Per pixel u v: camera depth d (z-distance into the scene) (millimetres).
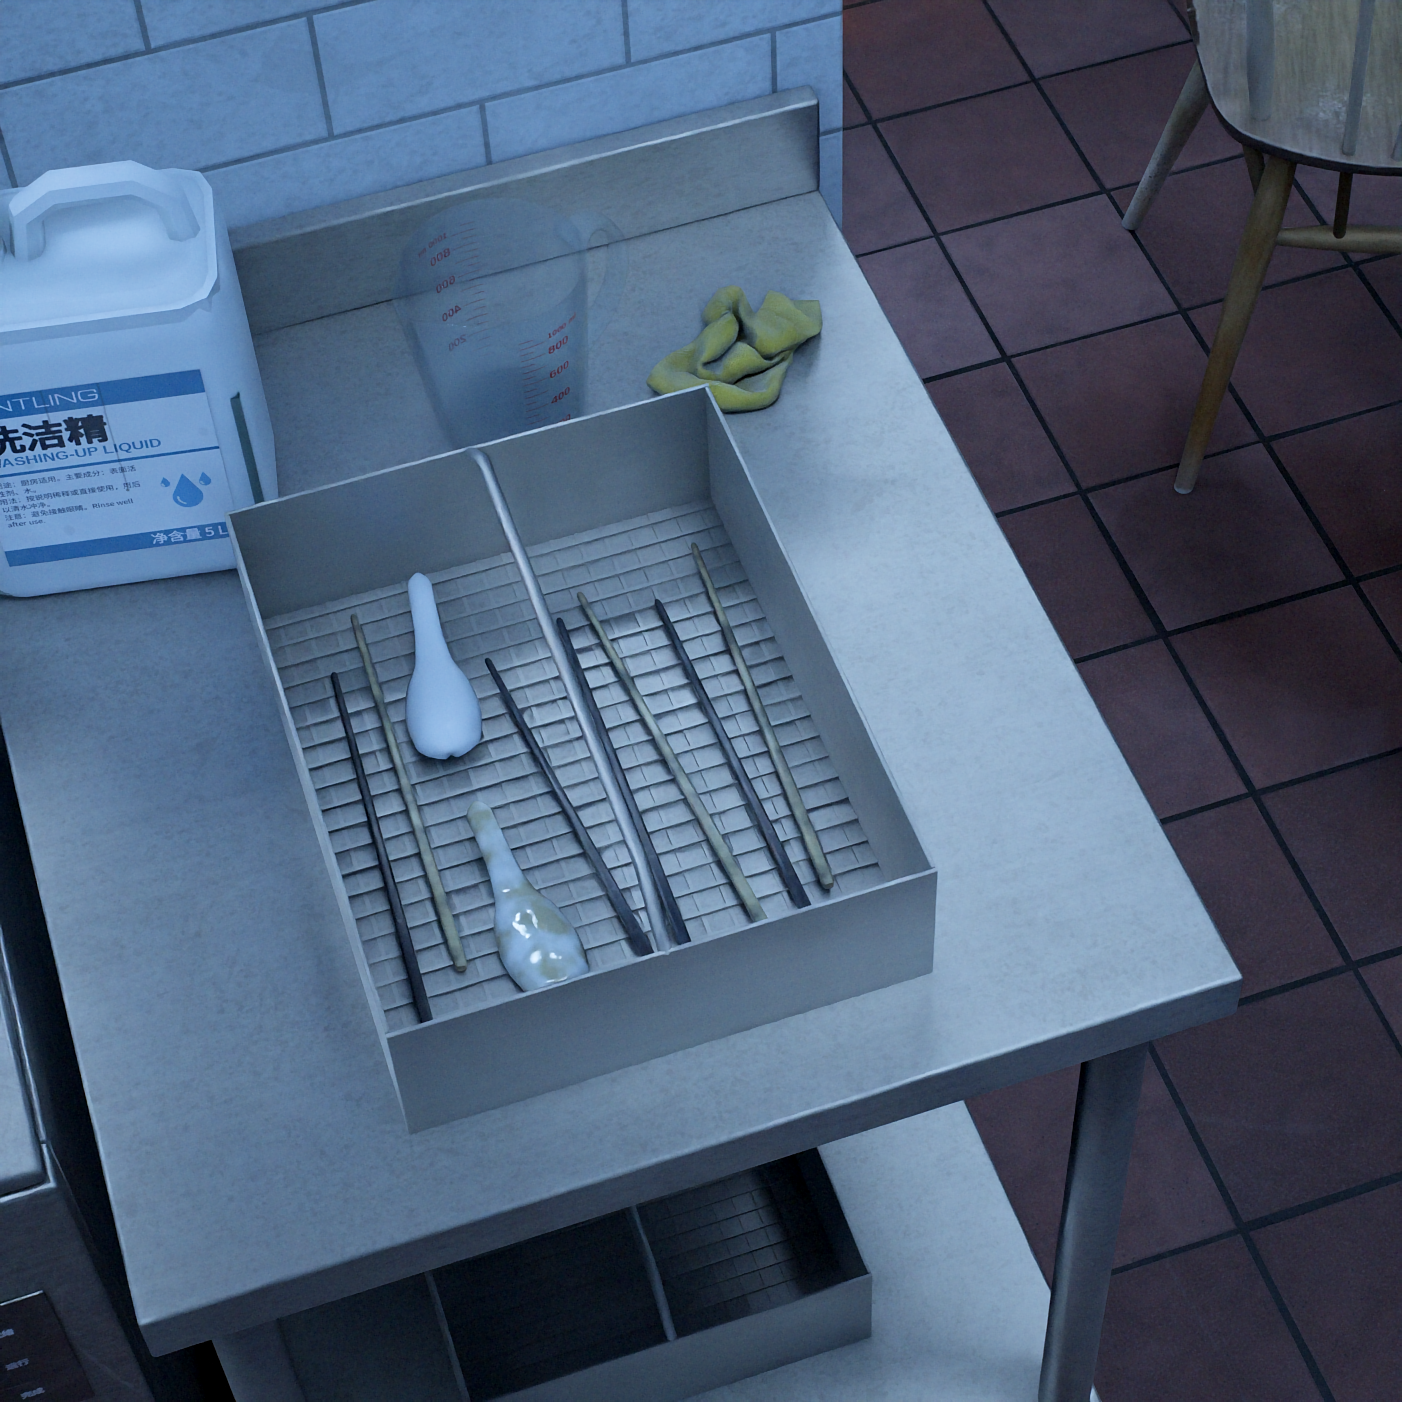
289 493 1810
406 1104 1495
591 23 1822
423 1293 2140
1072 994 1559
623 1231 2162
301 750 1557
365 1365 2106
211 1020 1569
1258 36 2544
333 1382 2098
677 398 1717
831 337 1879
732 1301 2127
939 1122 2214
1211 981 1561
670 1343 2002
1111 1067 1668
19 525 1704
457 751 1657
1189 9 2760
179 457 1680
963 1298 2121
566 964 1558
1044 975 1567
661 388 1841
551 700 1697
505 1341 2113
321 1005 1572
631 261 1931
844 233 3203
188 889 1624
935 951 1580
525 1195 1495
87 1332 1646
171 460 1681
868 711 1685
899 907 1507
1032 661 1704
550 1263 2151
